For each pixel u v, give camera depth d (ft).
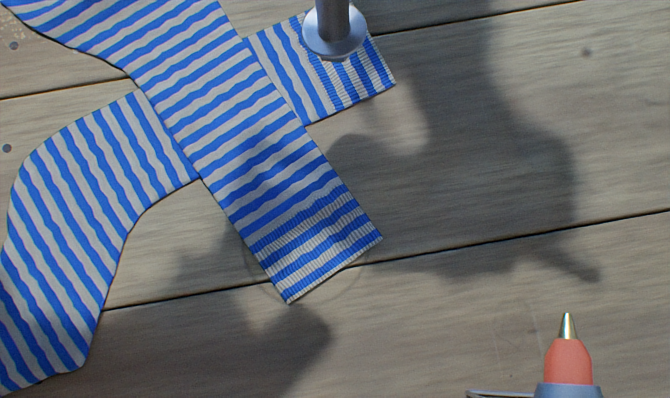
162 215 1.689
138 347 1.633
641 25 1.761
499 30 1.764
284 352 1.627
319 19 1.386
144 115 1.725
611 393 1.601
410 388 1.609
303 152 1.703
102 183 1.697
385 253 1.666
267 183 1.691
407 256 1.685
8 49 1.772
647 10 1.769
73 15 1.745
